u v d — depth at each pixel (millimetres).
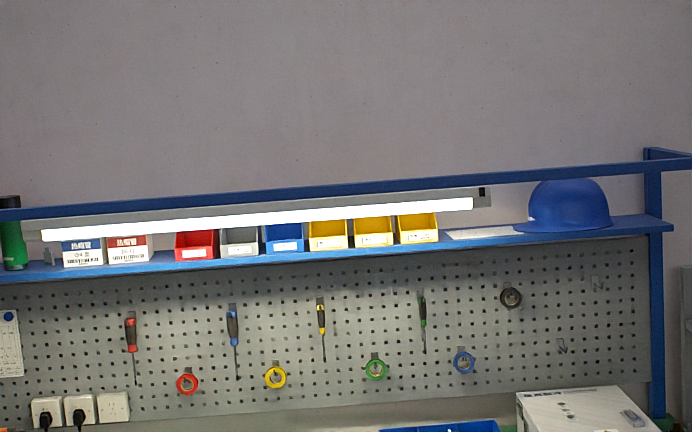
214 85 2644
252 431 2811
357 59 2641
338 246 2475
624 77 2667
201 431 2807
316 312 2701
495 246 2737
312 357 2722
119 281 2673
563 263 2695
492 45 2644
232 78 2642
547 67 2657
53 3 2597
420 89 2659
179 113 2654
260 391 2735
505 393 2810
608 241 2687
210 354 2769
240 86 2646
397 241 2528
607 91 2672
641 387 2817
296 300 2749
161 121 2656
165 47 2624
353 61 2642
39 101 2639
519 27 2638
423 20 2628
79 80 2633
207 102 2651
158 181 2683
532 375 2746
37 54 2618
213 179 2686
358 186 2277
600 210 2504
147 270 2460
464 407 2814
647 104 2681
